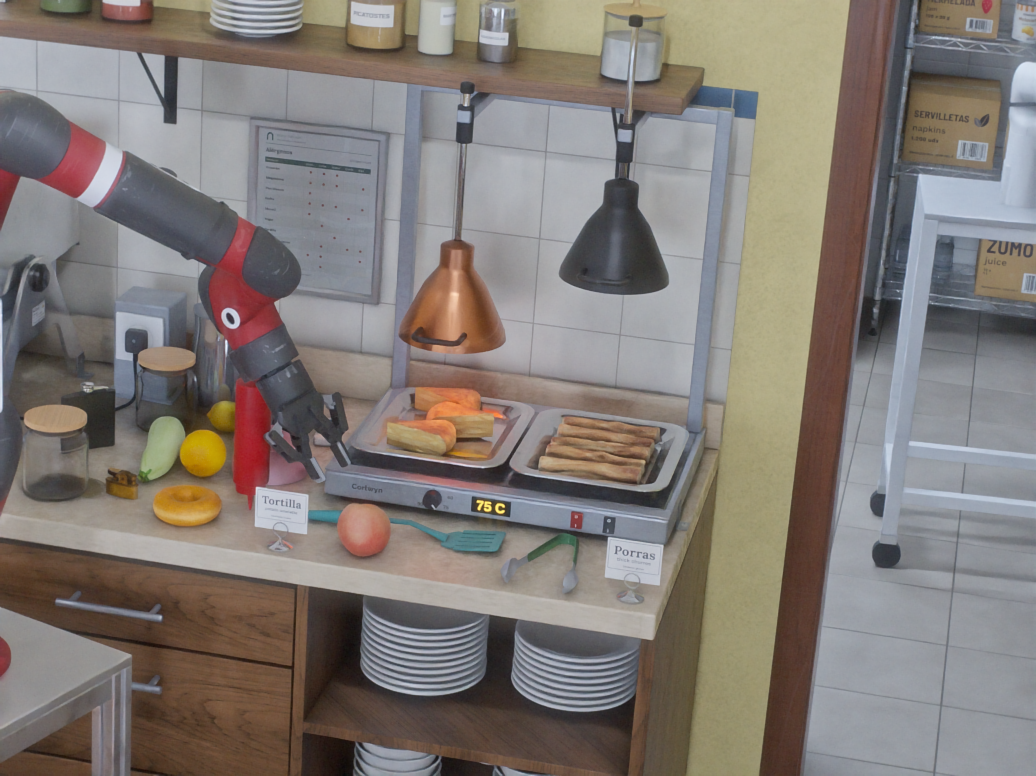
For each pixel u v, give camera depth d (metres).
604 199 3.547
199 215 3.186
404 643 3.576
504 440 3.706
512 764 3.473
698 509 3.717
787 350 3.886
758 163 3.794
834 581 5.592
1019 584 5.647
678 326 3.909
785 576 4.005
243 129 3.966
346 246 3.988
